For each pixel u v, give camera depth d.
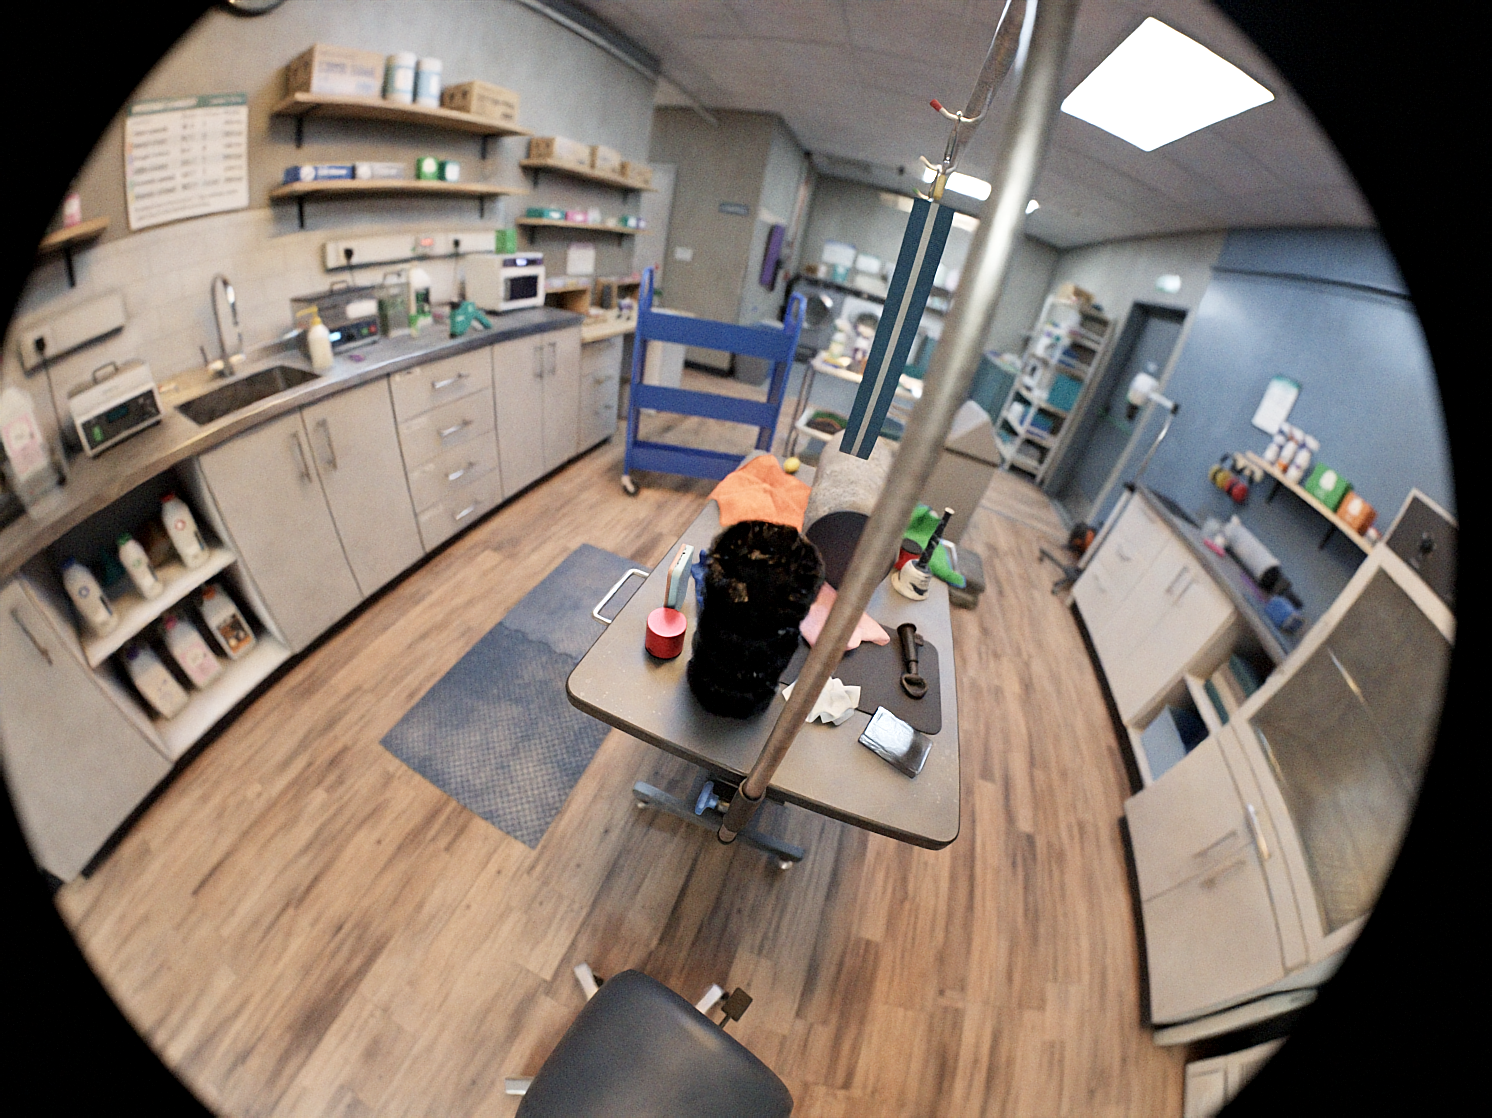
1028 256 4.733
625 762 1.285
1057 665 1.944
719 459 2.370
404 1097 0.470
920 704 0.680
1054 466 3.842
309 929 0.681
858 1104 0.615
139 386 0.630
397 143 1.194
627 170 2.386
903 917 1.009
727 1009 0.511
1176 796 0.999
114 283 0.518
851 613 0.315
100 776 0.497
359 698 1.226
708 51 2.020
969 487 2.363
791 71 2.148
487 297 1.832
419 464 1.493
